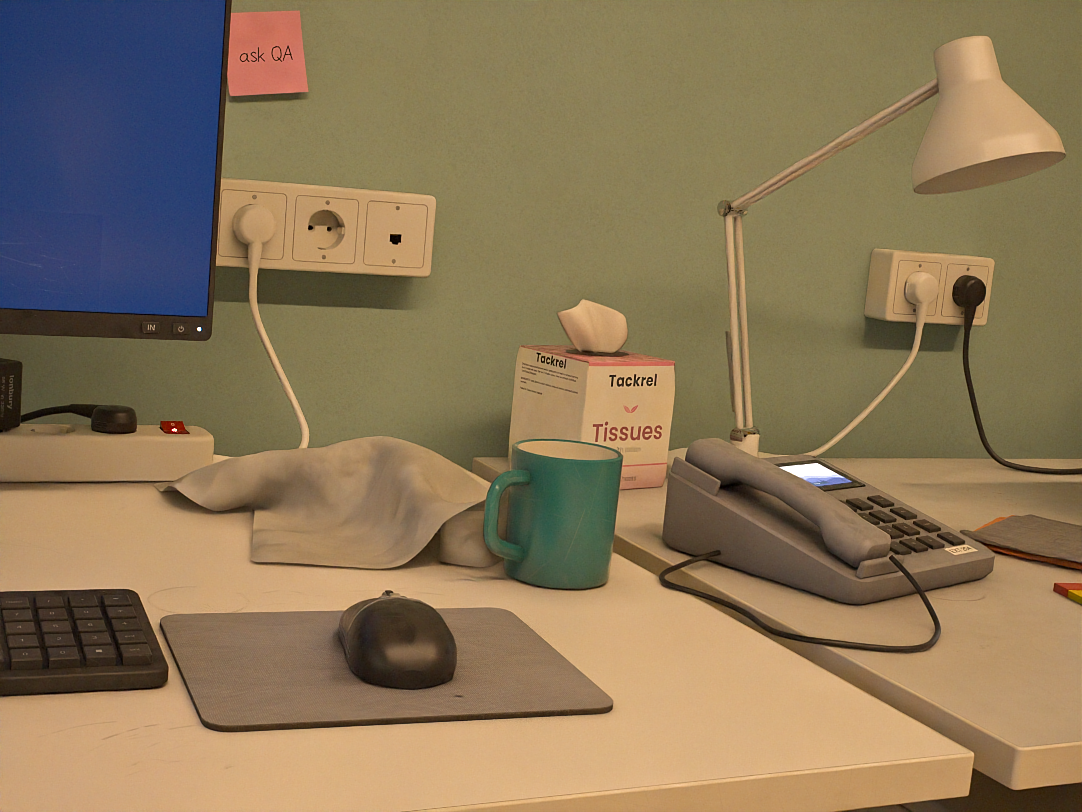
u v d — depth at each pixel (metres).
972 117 1.353
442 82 1.534
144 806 0.683
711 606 1.094
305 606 1.004
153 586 1.017
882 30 1.746
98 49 1.089
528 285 1.613
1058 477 1.774
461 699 0.845
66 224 1.101
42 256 1.098
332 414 1.545
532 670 0.905
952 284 1.801
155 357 1.460
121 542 1.119
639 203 1.652
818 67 1.718
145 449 1.312
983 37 1.384
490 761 0.771
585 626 1.017
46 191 1.092
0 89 1.067
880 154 1.775
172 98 1.117
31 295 1.100
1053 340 1.937
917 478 1.683
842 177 1.758
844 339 1.799
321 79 1.481
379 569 1.110
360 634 0.865
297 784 0.722
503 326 1.609
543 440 1.153
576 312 1.471
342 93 1.492
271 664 0.873
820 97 1.726
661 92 1.640
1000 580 1.250
